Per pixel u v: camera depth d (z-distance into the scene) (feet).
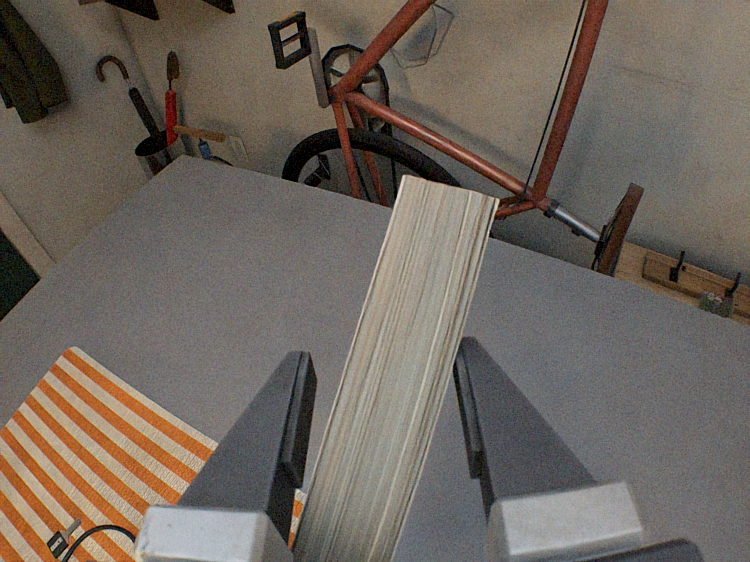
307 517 0.291
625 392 1.460
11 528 1.289
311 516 0.291
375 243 2.081
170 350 1.800
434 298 0.315
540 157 3.378
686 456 1.267
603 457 1.324
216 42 4.223
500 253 1.958
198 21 4.103
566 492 0.209
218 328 1.851
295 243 2.142
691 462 1.250
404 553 1.216
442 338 0.312
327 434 0.304
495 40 2.857
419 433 0.303
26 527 1.292
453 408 1.512
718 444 1.268
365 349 0.307
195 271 2.097
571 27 2.497
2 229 4.282
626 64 2.469
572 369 1.550
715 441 1.277
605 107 2.776
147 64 5.087
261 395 0.310
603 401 1.452
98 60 4.643
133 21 4.572
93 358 1.812
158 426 1.554
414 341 0.311
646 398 1.431
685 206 2.922
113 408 1.618
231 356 1.750
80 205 5.227
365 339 0.314
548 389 1.512
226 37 4.103
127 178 5.755
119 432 1.546
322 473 0.295
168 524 0.214
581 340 1.623
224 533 0.210
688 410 1.371
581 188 3.367
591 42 1.845
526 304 1.763
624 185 3.122
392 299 0.312
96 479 1.419
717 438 1.282
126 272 2.159
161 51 4.757
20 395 1.708
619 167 3.042
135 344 1.840
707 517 1.123
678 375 1.465
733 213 2.703
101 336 1.892
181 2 3.995
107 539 1.268
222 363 1.732
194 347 1.798
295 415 0.296
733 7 1.870
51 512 1.331
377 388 0.305
